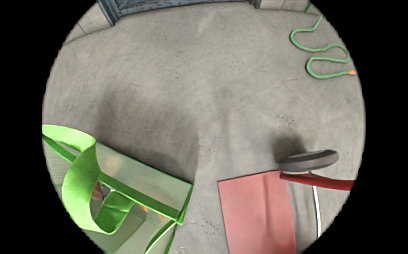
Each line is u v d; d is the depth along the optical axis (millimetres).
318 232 388
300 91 639
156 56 678
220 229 491
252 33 725
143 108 608
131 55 681
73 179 157
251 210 502
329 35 754
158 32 720
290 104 620
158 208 214
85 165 187
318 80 658
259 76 655
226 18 752
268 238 474
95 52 690
